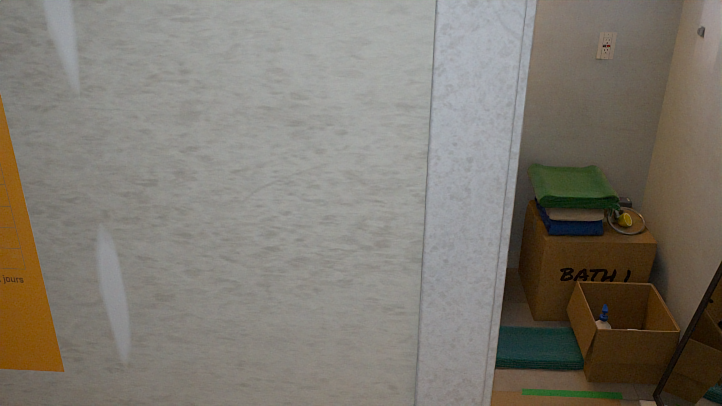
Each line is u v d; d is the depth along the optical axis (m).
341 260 0.550
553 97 3.062
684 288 2.746
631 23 2.902
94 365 0.613
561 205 2.839
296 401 0.618
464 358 0.568
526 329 2.938
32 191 0.539
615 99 3.049
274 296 0.569
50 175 0.532
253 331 0.586
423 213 0.527
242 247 0.550
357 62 0.479
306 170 0.517
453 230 0.516
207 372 0.609
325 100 0.492
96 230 0.552
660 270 3.003
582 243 2.880
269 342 0.590
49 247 0.561
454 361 0.570
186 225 0.544
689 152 2.744
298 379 0.606
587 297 2.908
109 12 0.474
